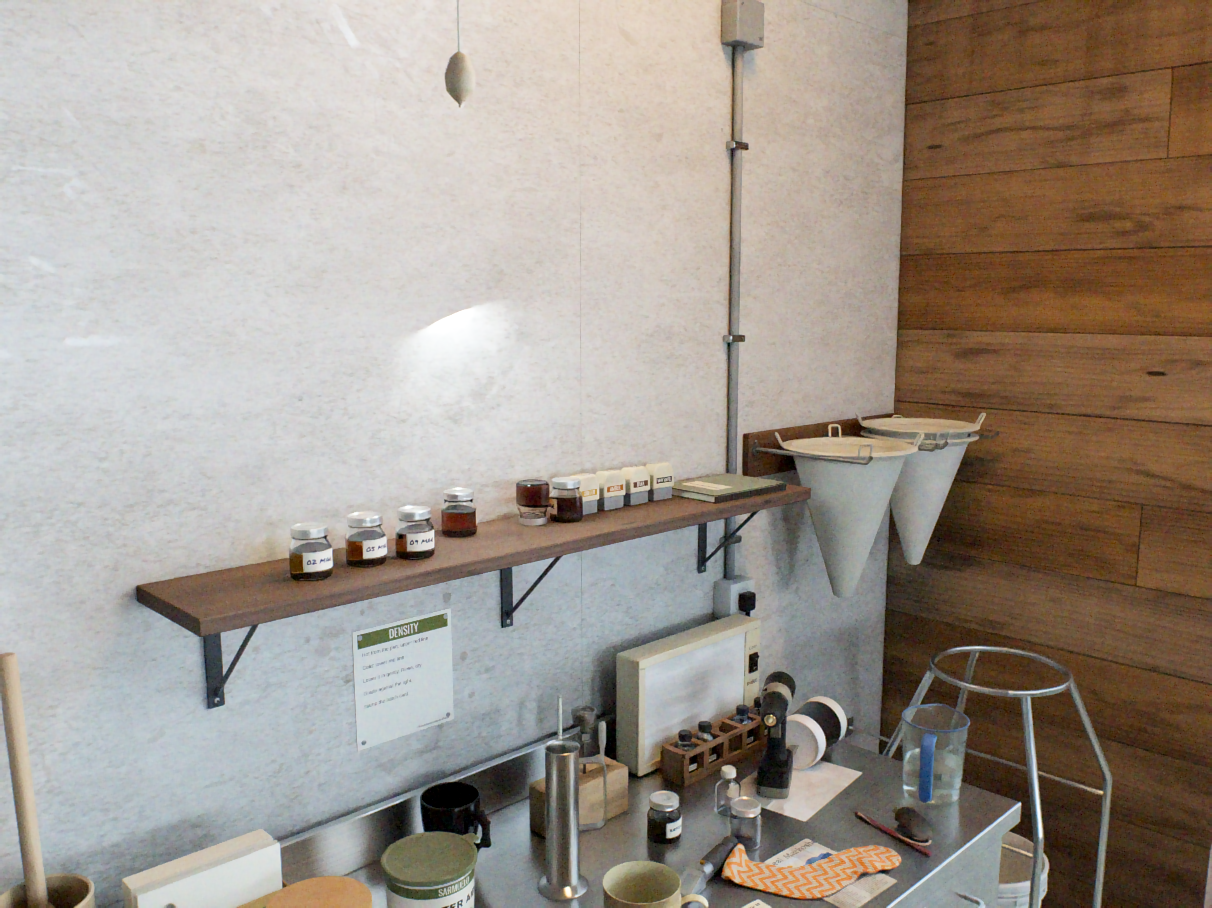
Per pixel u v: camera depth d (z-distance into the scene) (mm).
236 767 1495
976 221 2492
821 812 1809
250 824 1520
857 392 2573
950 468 2402
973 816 1791
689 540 2171
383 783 1683
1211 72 2094
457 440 1717
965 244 2518
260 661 1506
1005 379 2482
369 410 1592
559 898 1540
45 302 1250
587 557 1962
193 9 1337
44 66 1220
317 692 1579
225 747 1480
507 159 1728
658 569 2111
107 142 1280
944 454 2373
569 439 1897
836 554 2245
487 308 1732
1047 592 2463
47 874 1320
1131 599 2323
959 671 2649
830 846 1694
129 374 1331
